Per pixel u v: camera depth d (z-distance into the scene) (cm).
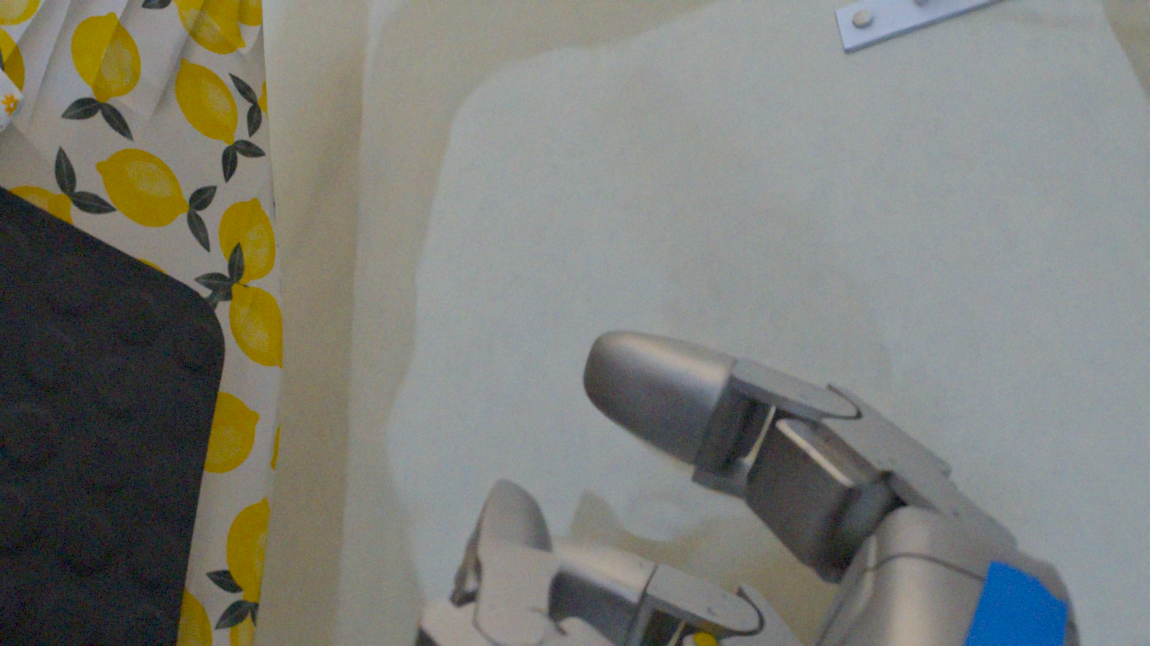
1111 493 19.2
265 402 29.2
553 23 39.6
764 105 30.5
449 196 38.3
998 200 24.0
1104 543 18.8
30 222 22.0
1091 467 19.7
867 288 25.3
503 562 13.1
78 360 22.5
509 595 12.4
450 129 40.5
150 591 22.8
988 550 11.4
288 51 54.9
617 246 31.5
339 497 34.2
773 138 29.6
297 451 36.9
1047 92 24.4
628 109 34.3
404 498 32.2
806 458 14.7
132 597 22.2
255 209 30.9
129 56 26.8
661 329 28.9
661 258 30.2
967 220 24.4
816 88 29.5
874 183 26.6
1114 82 23.2
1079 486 19.7
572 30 38.5
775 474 15.5
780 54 31.0
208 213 28.8
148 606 22.6
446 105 41.5
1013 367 21.9
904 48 28.1
